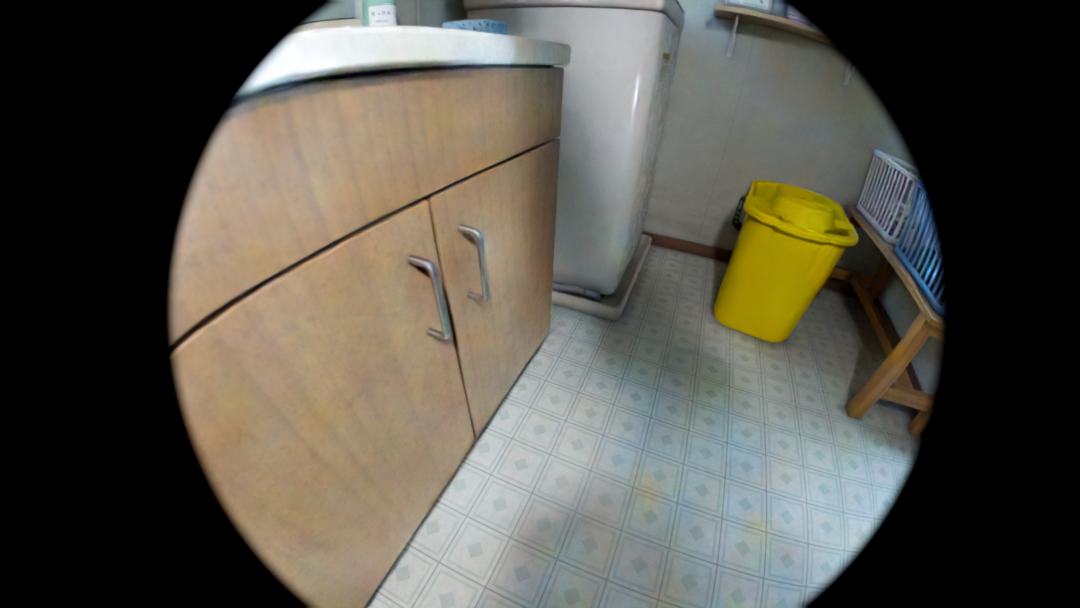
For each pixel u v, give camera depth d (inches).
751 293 41.56
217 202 7.00
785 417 34.63
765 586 21.93
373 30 8.91
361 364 13.47
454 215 16.53
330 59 8.07
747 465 30.22
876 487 27.62
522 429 32.49
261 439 9.79
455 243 17.28
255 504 9.77
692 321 47.01
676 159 54.74
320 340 11.28
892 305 46.28
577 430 32.70
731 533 25.37
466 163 16.17
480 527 25.27
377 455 15.88
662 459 30.64
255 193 7.91
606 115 33.96
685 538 25.13
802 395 37.09
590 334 43.80
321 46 7.63
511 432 32.17
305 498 12.03
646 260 60.11
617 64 30.72
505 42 15.04
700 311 48.95
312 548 12.74
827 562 22.69
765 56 41.43
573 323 45.37
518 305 27.63
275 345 9.68
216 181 6.79
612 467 29.87
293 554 11.67
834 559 22.77
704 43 43.57
